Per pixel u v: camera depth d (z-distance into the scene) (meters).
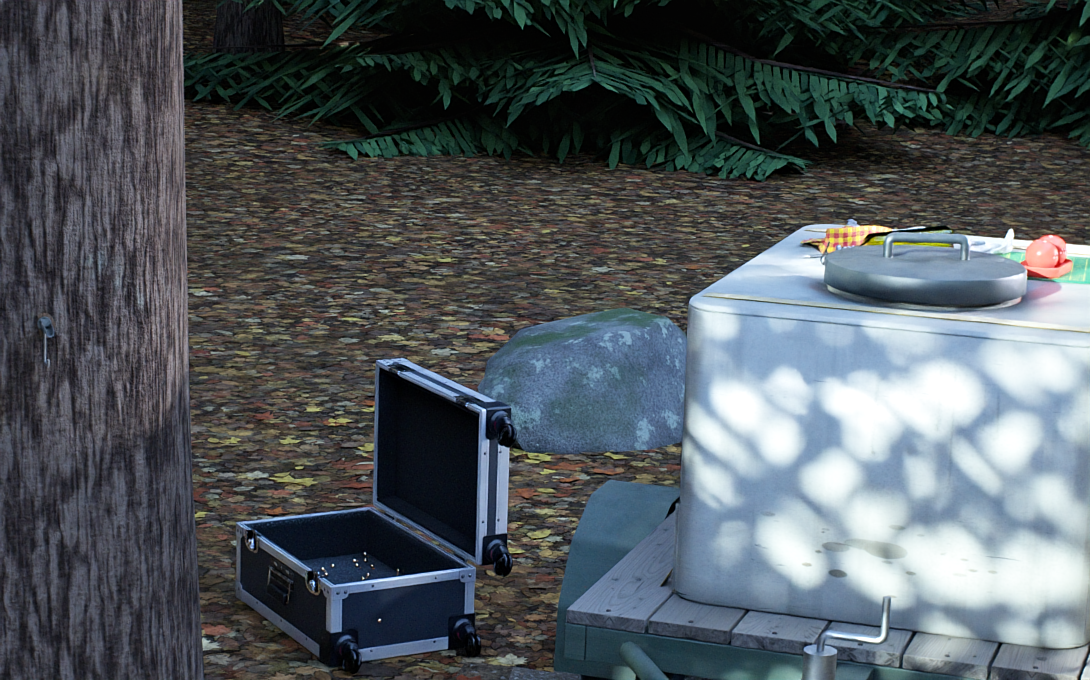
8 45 3.523
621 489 5.019
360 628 5.402
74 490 3.687
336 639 5.372
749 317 4.158
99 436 3.691
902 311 4.170
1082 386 3.996
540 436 7.304
